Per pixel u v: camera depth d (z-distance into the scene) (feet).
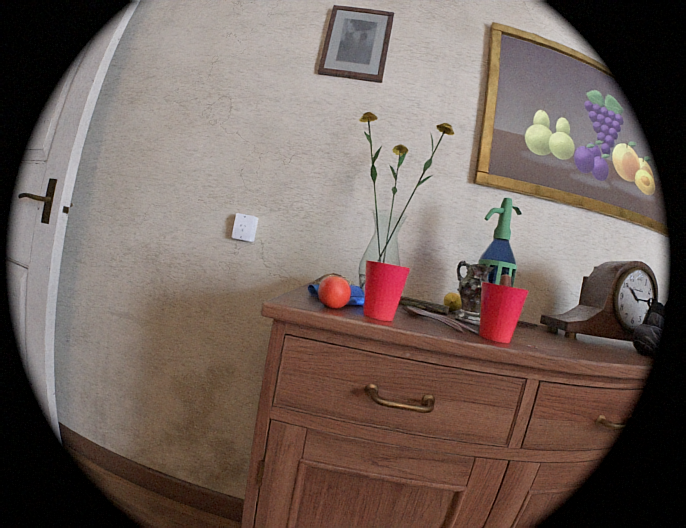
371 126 2.986
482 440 1.395
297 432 1.453
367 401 1.433
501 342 1.453
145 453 3.112
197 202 3.092
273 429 1.461
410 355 1.420
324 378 1.448
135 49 3.176
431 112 2.949
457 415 1.405
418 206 2.949
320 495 1.466
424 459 1.413
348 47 2.964
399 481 1.412
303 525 1.470
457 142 2.931
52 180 2.535
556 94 2.838
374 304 1.494
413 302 2.387
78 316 3.180
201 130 3.100
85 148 3.198
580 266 2.837
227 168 3.075
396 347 1.424
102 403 3.152
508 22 2.900
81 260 3.182
